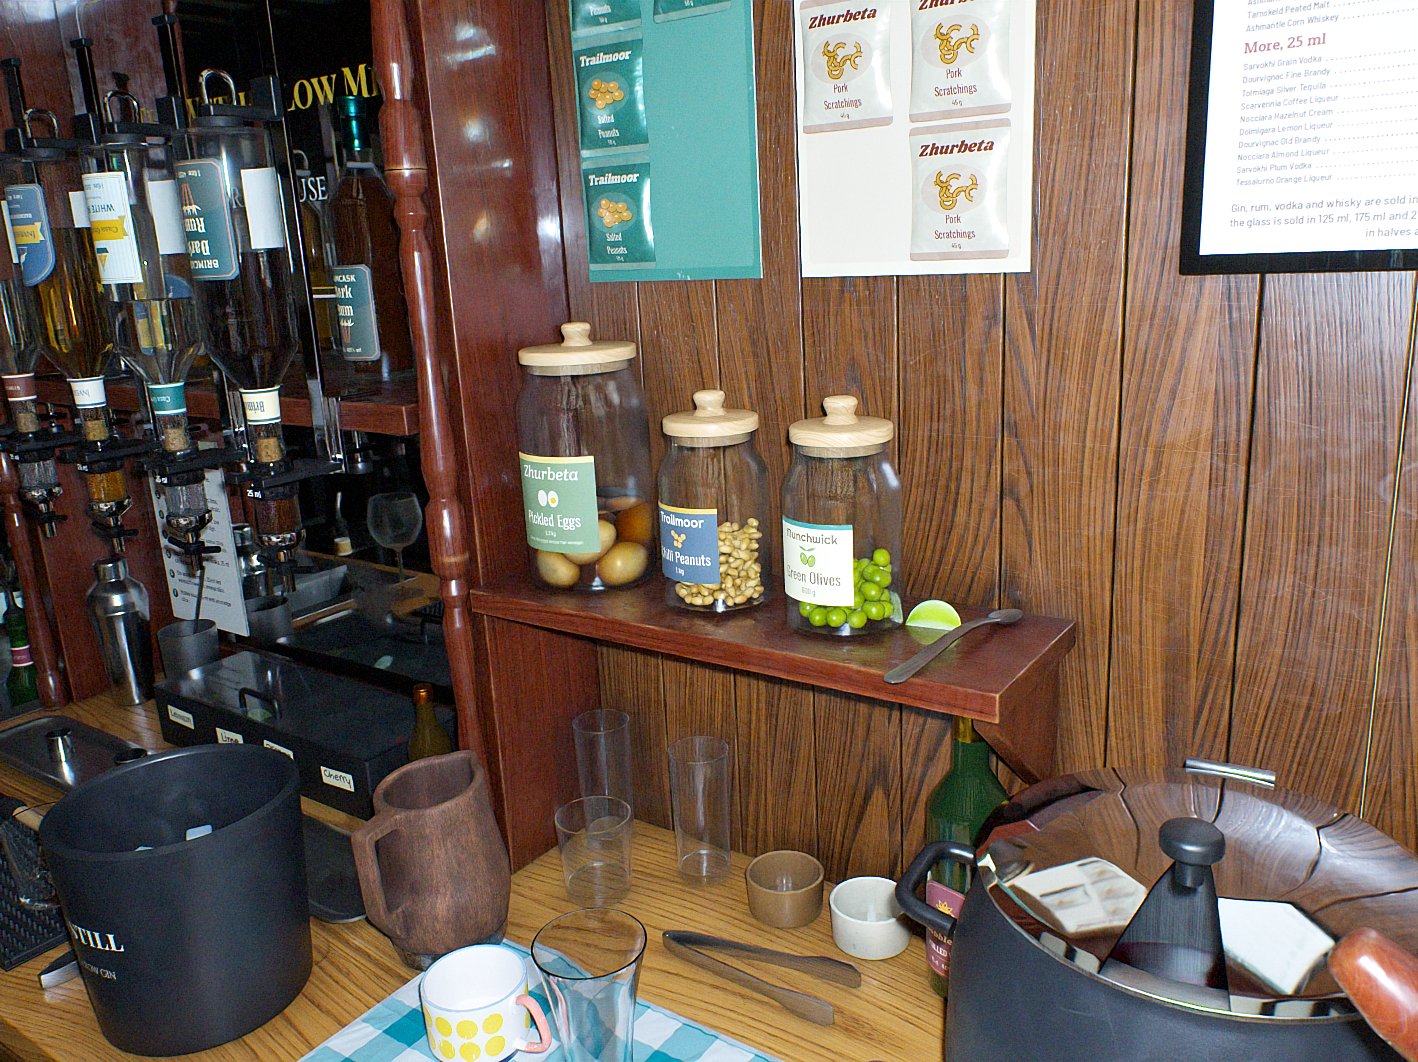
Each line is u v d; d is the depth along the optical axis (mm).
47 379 1533
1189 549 894
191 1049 981
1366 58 740
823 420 941
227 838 949
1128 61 836
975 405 970
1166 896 833
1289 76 767
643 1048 963
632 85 1068
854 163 977
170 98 1150
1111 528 927
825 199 1001
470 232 1087
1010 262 919
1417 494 795
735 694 1208
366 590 1553
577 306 1203
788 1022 986
